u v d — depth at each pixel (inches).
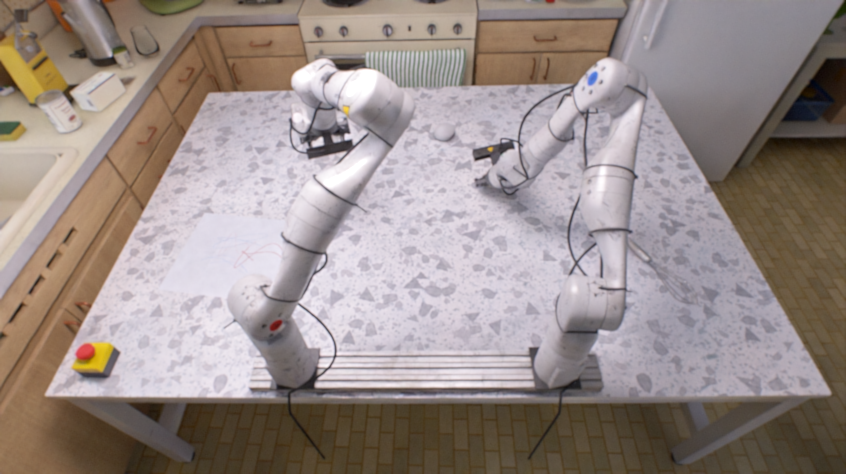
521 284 47.48
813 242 84.29
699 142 85.70
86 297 52.03
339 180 28.97
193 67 75.82
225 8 76.33
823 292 77.19
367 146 30.03
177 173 61.07
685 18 67.80
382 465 62.04
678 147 60.94
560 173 58.37
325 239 29.82
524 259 49.59
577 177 57.78
